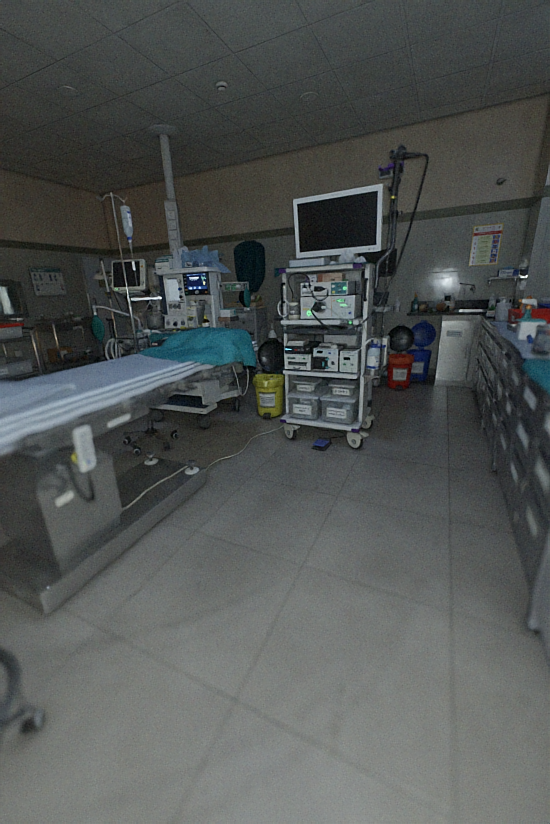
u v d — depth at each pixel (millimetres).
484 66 2939
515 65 2951
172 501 1973
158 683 1123
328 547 1676
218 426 3243
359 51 2686
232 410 3661
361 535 1747
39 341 5302
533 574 1241
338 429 2819
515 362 2009
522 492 1489
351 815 825
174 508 2035
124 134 3891
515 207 3781
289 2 2196
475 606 1339
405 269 4419
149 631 1298
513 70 3020
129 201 5878
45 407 1231
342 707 1037
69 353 5408
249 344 2488
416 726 985
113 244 6308
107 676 1151
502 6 2301
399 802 842
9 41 2420
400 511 1917
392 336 4272
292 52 2663
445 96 3395
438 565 1541
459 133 3794
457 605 1347
